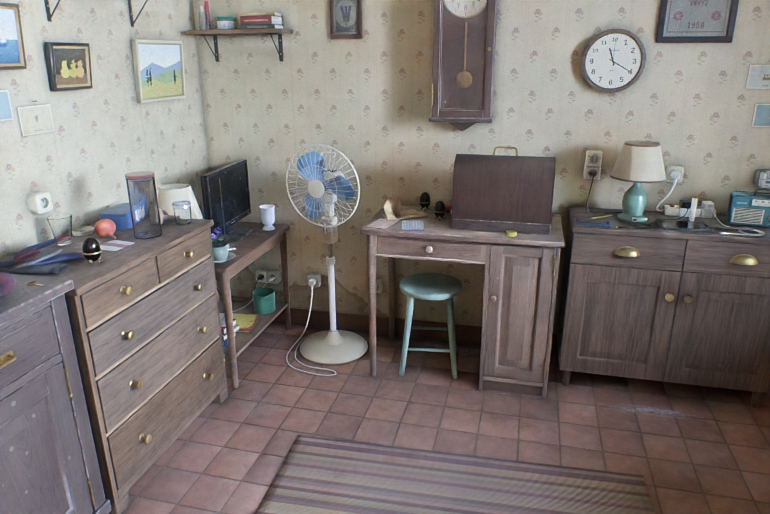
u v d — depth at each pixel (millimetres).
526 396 2682
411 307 2772
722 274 2399
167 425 2221
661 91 2562
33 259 1749
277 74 2964
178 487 2123
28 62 2020
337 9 2784
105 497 1961
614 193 2747
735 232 2382
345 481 2142
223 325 2778
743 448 2312
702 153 2600
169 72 2775
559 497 2056
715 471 2186
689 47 2483
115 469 1942
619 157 2512
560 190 2803
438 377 2845
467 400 2653
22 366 1516
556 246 2406
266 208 3027
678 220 2558
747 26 2407
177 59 2824
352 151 2996
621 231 2425
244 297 3367
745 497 2055
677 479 2147
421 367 2942
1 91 1918
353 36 2799
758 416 2516
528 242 2429
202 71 3058
